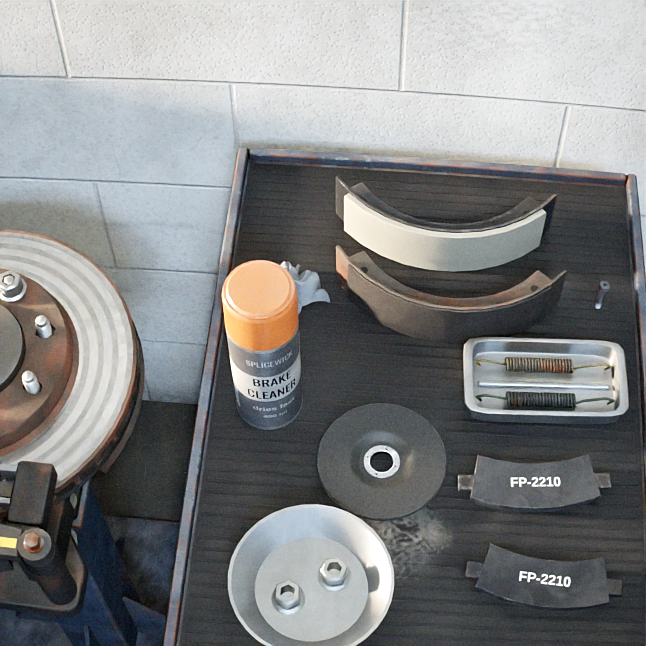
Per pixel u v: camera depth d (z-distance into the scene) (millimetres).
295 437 1186
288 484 1158
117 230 1706
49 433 1141
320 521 1110
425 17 1316
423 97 1426
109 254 1758
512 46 1340
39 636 1870
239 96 1453
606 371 1217
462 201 1344
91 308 1220
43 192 1644
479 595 1092
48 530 1120
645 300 1253
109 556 1643
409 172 1369
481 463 1149
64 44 1396
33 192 1646
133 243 1729
